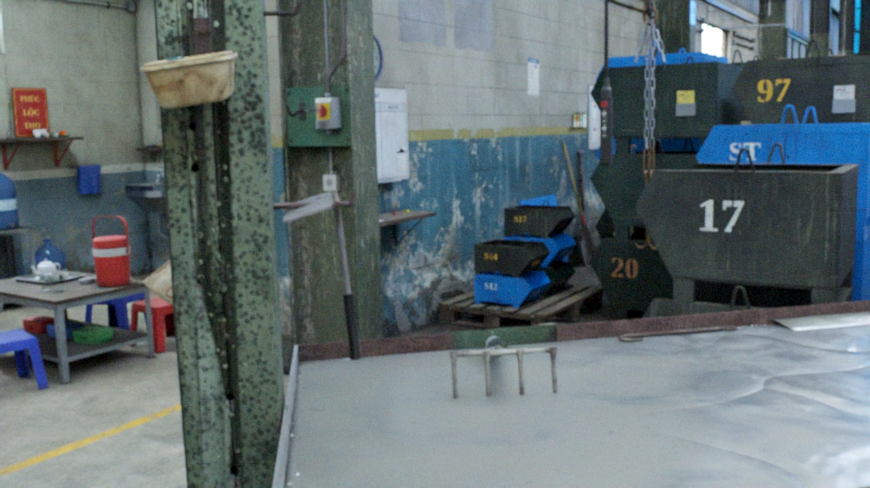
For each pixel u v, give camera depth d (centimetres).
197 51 115.6
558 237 584.2
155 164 755.9
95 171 712.0
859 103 449.2
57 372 454.2
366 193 411.5
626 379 153.3
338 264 427.2
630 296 532.7
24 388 425.9
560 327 191.4
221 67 103.3
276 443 125.3
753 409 129.7
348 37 392.6
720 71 490.3
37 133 643.5
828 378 145.8
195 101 104.1
